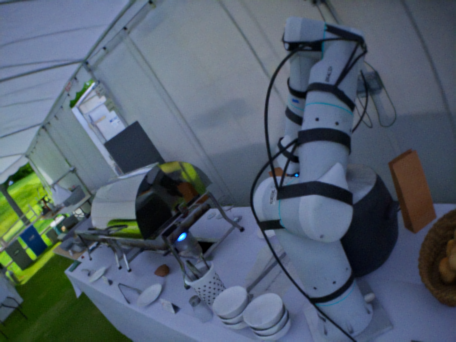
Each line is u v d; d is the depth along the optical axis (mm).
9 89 3559
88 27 2803
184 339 1340
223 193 3870
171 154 4013
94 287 2159
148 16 2580
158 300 1579
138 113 3831
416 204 956
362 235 881
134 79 3401
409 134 1890
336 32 606
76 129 5303
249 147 3073
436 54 1365
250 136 2964
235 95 2716
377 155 2202
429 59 1424
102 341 3215
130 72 3350
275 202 703
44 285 6040
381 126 2011
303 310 1039
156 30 2665
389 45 1546
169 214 1467
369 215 865
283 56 2130
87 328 3616
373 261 927
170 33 2606
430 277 811
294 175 1264
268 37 2080
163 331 1520
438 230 858
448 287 759
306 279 788
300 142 652
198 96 3001
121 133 3565
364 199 861
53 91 4495
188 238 1671
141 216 1395
